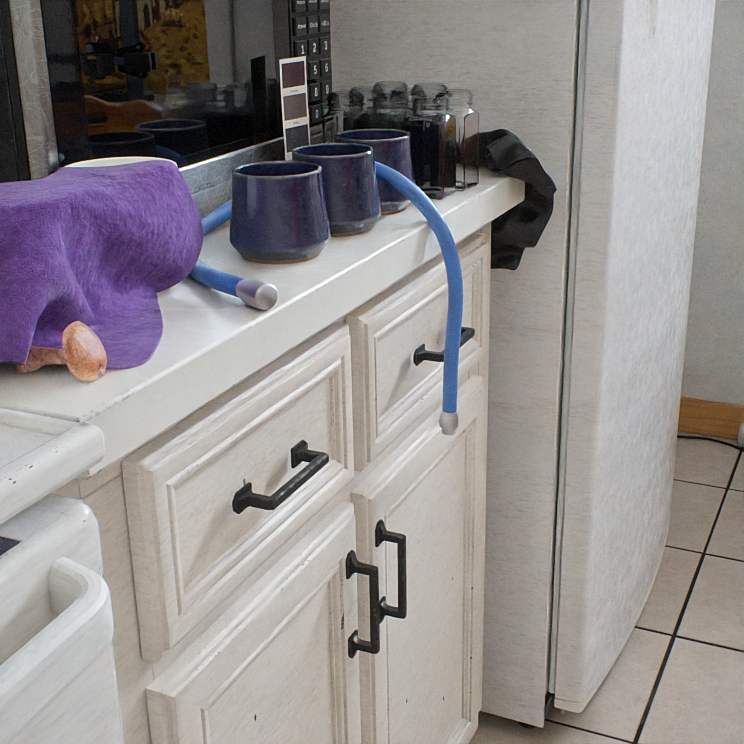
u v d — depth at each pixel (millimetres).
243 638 906
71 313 761
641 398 1679
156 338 769
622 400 1590
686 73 1626
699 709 1801
